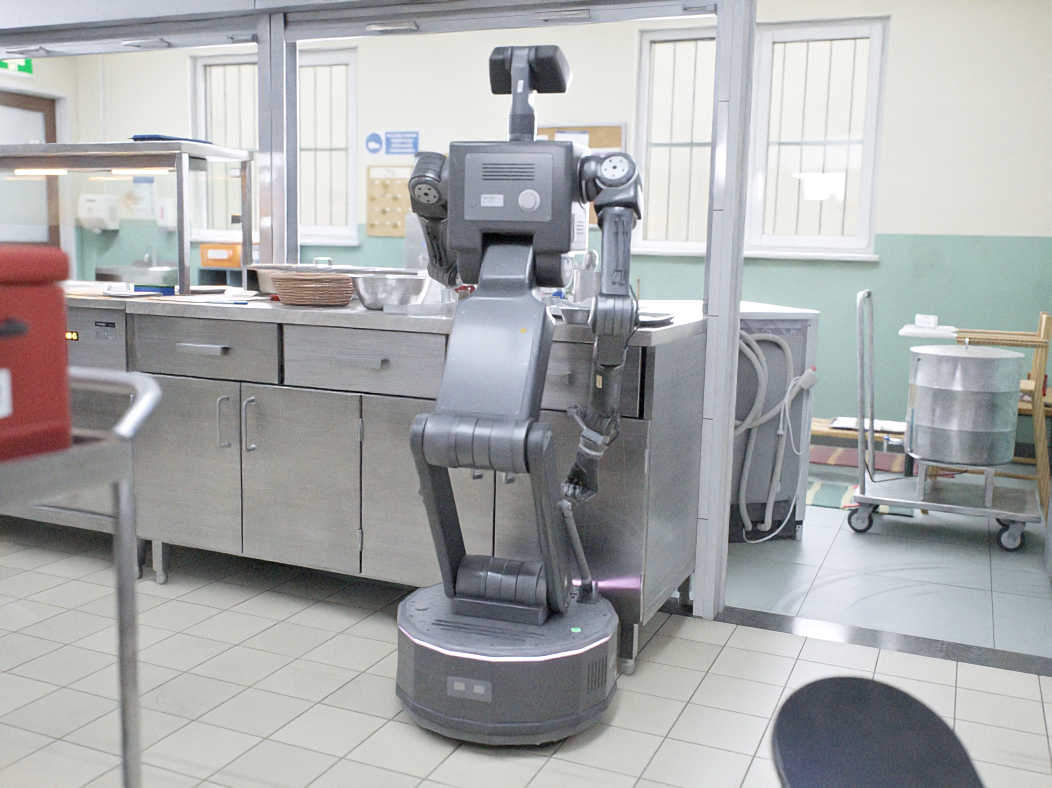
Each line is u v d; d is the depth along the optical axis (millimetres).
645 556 2595
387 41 6686
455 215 2276
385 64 6711
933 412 3946
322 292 3020
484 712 2201
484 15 3341
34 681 2555
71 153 3501
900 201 5583
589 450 2358
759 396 3750
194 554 3601
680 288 6117
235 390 3017
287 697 2503
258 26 3672
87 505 3353
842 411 5833
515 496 2698
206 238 7395
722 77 2890
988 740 2374
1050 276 5341
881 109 5636
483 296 2253
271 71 3673
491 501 2727
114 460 1253
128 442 1272
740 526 3909
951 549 3897
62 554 3563
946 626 3092
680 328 2720
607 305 2132
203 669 2651
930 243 5549
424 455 2179
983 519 4351
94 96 7698
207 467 3092
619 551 2601
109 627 2917
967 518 4361
